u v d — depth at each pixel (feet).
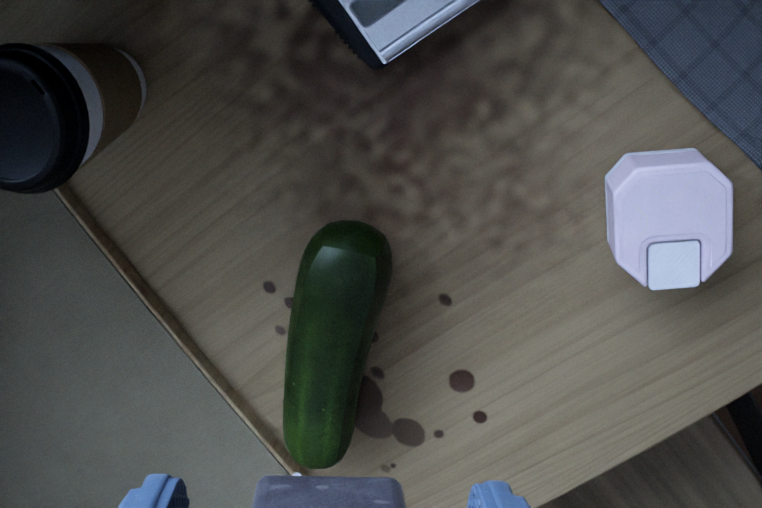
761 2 1.217
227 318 1.518
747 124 1.278
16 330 1.537
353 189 1.408
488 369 1.489
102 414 1.576
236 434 1.550
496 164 1.364
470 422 1.530
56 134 1.053
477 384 1.502
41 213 1.447
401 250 1.434
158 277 1.508
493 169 1.367
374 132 1.371
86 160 1.186
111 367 1.536
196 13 1.339
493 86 1.322
